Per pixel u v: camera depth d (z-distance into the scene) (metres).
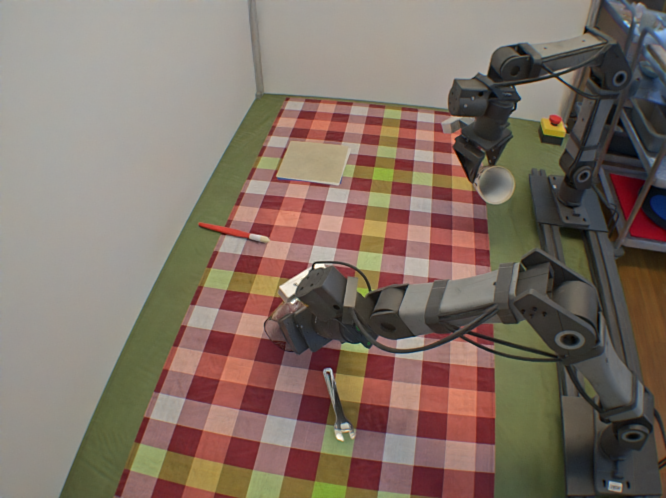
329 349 0.962
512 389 0.894
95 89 0.756
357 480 0.781
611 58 0.850
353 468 0.796
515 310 0.576
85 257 0.799
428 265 1.111
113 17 0.760
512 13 1.307
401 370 0.928
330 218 1.218
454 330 0.625
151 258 1.051
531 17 1.302
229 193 1.287
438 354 0.951
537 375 0.912
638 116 1.863
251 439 0.832
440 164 1.370
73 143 0.723
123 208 0.909
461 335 0.574
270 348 0.963
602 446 0.738
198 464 0.796
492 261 1.119
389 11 1.378
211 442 0.826
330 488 0.772
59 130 0.681
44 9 0.585
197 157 1.230
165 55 0.975
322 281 0.711
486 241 1.162
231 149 1.425
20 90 0.577
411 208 1.242
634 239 1.873
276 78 1.607
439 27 1.386
